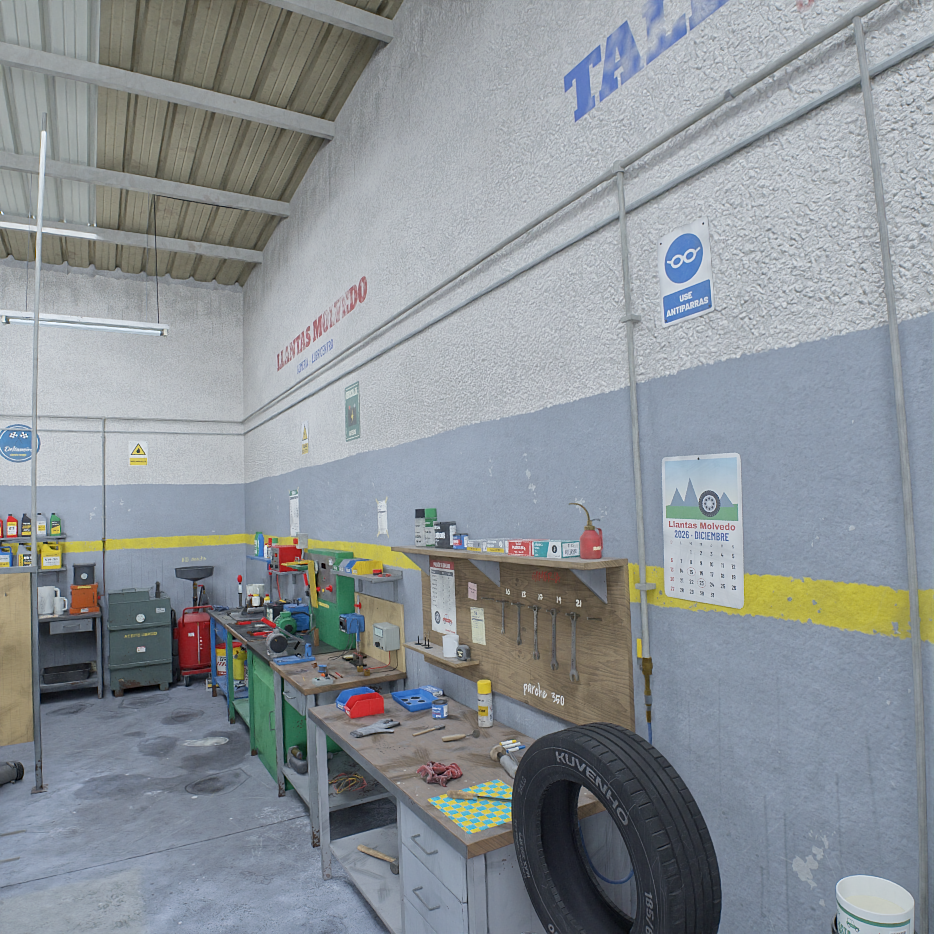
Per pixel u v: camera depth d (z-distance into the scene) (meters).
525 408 2.758
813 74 1.620
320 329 5.243
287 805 3.986
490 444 3.001
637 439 2.138
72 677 6.392
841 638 1.574
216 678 6.440
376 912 2.608
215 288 7.909
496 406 2.956
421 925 2.147
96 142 5.027
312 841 3.461
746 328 1.815
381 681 3.716
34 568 4.295
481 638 3.027
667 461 2.071
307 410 5.565
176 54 4.154
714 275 1.909
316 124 4.903
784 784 1.702
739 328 1.835
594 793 1.518
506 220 2.881
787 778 1.694
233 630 5.358
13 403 6.759
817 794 1.619
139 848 3.459
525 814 1.746
